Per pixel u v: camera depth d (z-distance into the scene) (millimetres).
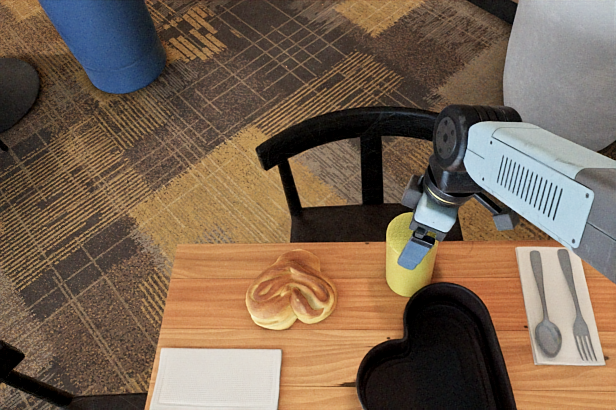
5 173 2133
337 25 2389
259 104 2190
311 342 899
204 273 985
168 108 2228
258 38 2396
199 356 902
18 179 2110
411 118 1139
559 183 451
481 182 568
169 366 898
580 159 462
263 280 923
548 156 473
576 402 810
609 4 1347
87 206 2009
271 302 889
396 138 2030
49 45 2514
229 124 2150
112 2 1948
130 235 1923
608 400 807
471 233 1794
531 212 488
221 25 2467
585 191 422
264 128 2121
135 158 2106
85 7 1909
